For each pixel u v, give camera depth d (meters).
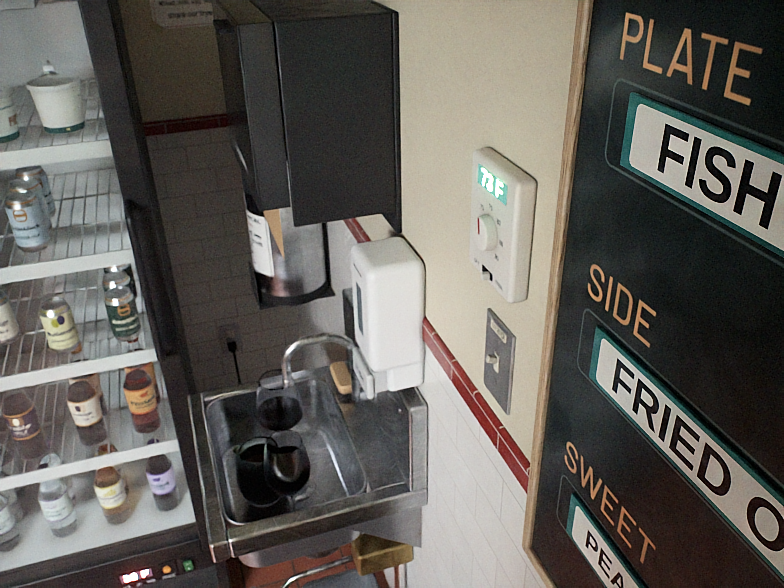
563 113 0.644
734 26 0.422
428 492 1.307
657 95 0.498
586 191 0.605
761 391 0.454
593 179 0.591
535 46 0.669
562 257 0.660
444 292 1.030
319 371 1.609
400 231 1.168
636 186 0.539
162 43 1.974
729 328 0.472
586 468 0.692
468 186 0.878
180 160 2.142
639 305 0.562
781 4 0.389
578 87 0.581
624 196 0.555
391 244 1.128
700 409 0.514
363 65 1.019
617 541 0.660
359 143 1.073
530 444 0.841
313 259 1.720
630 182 0.545
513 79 0.721
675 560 0.578
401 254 1.098
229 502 1.450
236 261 2.357
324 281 1.793
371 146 1.082
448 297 1.018
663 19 0.478
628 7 0.510
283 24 0.959
